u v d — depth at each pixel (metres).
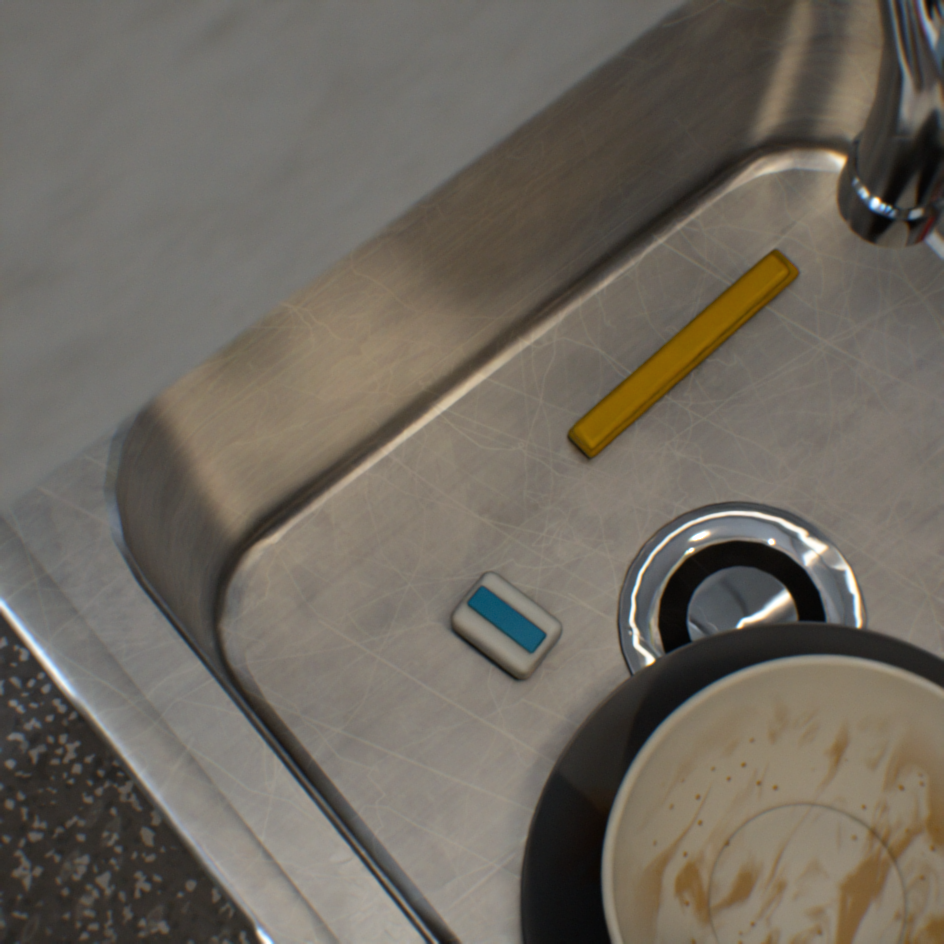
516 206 0.875
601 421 0.951
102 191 0.176
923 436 0.964
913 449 0.963
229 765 0.752
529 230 0.901
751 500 0.956
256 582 0.946
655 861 0.883
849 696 0.882
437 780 0.925
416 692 0.935
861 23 0.915
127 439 0.788
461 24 0.196
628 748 0.917
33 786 0.752
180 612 0.854
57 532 0.772
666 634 0.941
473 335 0.944
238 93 0.178
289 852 0.745
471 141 0.218
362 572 0.947
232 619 0.941
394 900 0.742
